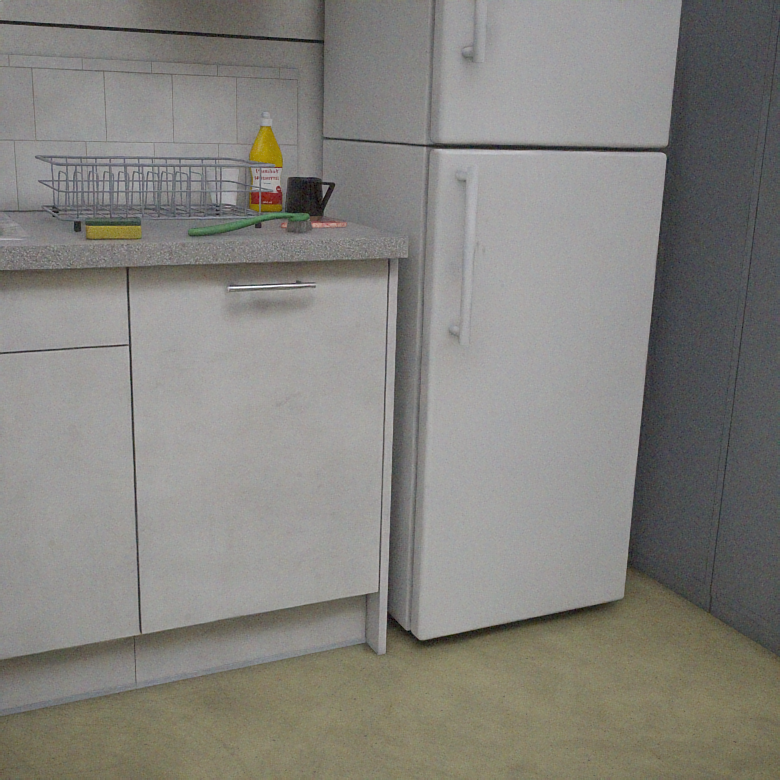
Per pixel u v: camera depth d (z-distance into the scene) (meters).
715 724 2.016
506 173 2.019
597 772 1.855
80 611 1.923
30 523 1.841
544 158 2.047
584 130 2.070
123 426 1.870
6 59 2.157
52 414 1.810
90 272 1.777
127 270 1.812
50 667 1.994
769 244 2.200
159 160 2.341
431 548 2.166
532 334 2.140
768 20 2.150
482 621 2.273
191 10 2.298
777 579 2.261
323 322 1.987
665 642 2.331
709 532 2.444
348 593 2.165
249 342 1.932
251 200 2.384
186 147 2.359
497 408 2.149
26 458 1.810
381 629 2.224
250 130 2.412
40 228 1.935
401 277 2.141
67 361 1.798
